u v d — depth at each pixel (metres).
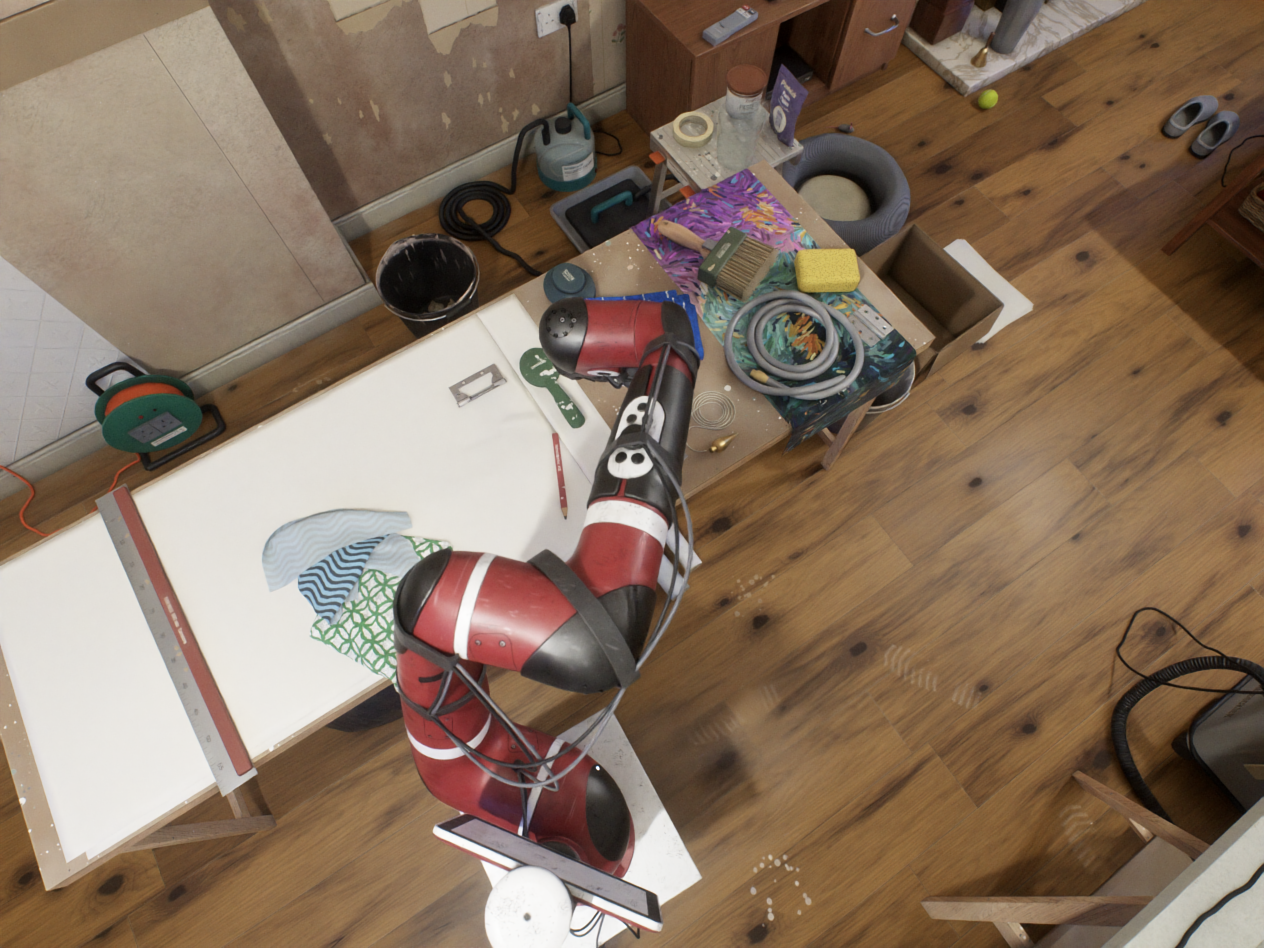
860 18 2.321
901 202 2.239
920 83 2.651
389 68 1.991
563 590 0.636
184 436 2.053
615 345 0.857
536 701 1.822
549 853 0.816
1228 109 2.596
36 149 1.394
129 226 1.630
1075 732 1.781
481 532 1.222
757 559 1.959
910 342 1.361
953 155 2.513
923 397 2.145
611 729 1.273
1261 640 1.862
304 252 1.974
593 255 1.445
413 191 2.368
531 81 2.299
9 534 2.003
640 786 1.236
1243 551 1.955
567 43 2.258
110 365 1.819
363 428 1.300
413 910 1.645
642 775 1.243
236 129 1.591
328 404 1.319
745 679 1.838
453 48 2.051
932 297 2.204
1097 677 1.831
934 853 1.681
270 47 1.768
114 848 1.041
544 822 0.879
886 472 2.054
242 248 1.850
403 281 2.150
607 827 0.901
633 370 1.063
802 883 1.660
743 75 1.843
